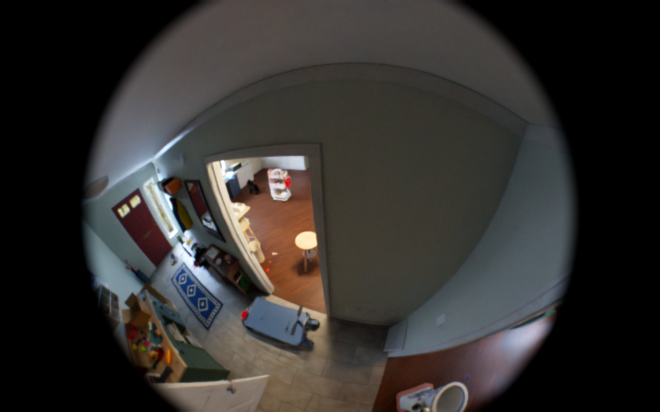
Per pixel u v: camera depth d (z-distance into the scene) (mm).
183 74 106
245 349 1216
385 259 851
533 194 171
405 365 1024
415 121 415
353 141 543
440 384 589
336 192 697
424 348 643
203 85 215
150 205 1713
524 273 170
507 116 176
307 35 139
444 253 692
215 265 1508
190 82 155
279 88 460
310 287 2233
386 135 489
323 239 875
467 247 611
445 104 320
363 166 591
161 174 1576
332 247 919
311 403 679
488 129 275
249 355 1152
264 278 1883
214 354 965
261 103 523
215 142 723
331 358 1278
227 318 1563
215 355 958
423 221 636
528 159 177
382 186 613
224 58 137
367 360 1211
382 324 1617
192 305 1509
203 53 85
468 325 376
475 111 268
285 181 3837
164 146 896
